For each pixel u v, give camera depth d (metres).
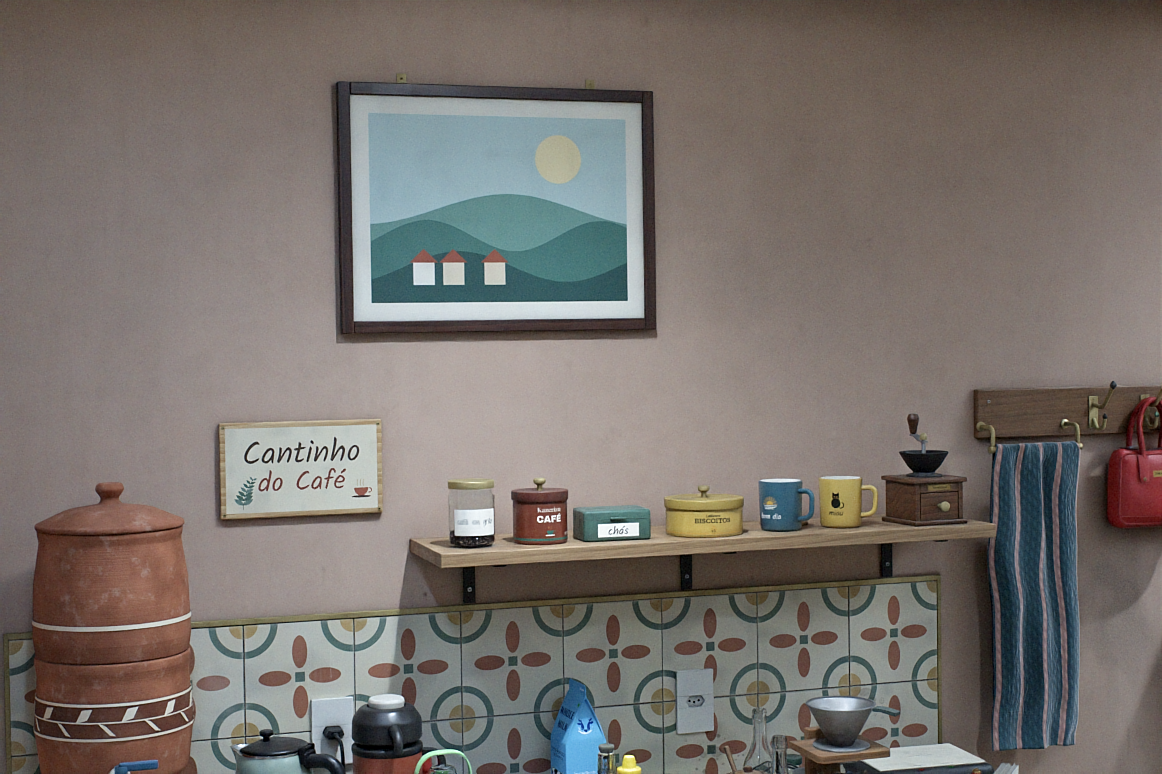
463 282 3.167
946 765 3.224
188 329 3.031
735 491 3.357
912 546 3.478
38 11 2.942
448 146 3.153
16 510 2.950
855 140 3.418
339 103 3.083
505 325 3.187
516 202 3.195
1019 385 3.545
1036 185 3.546
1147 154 3.626
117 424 2.998
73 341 2.972
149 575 2.754
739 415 3.356
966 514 3.514
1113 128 3.599
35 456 2.957
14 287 2.941
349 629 3.121
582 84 3.242
